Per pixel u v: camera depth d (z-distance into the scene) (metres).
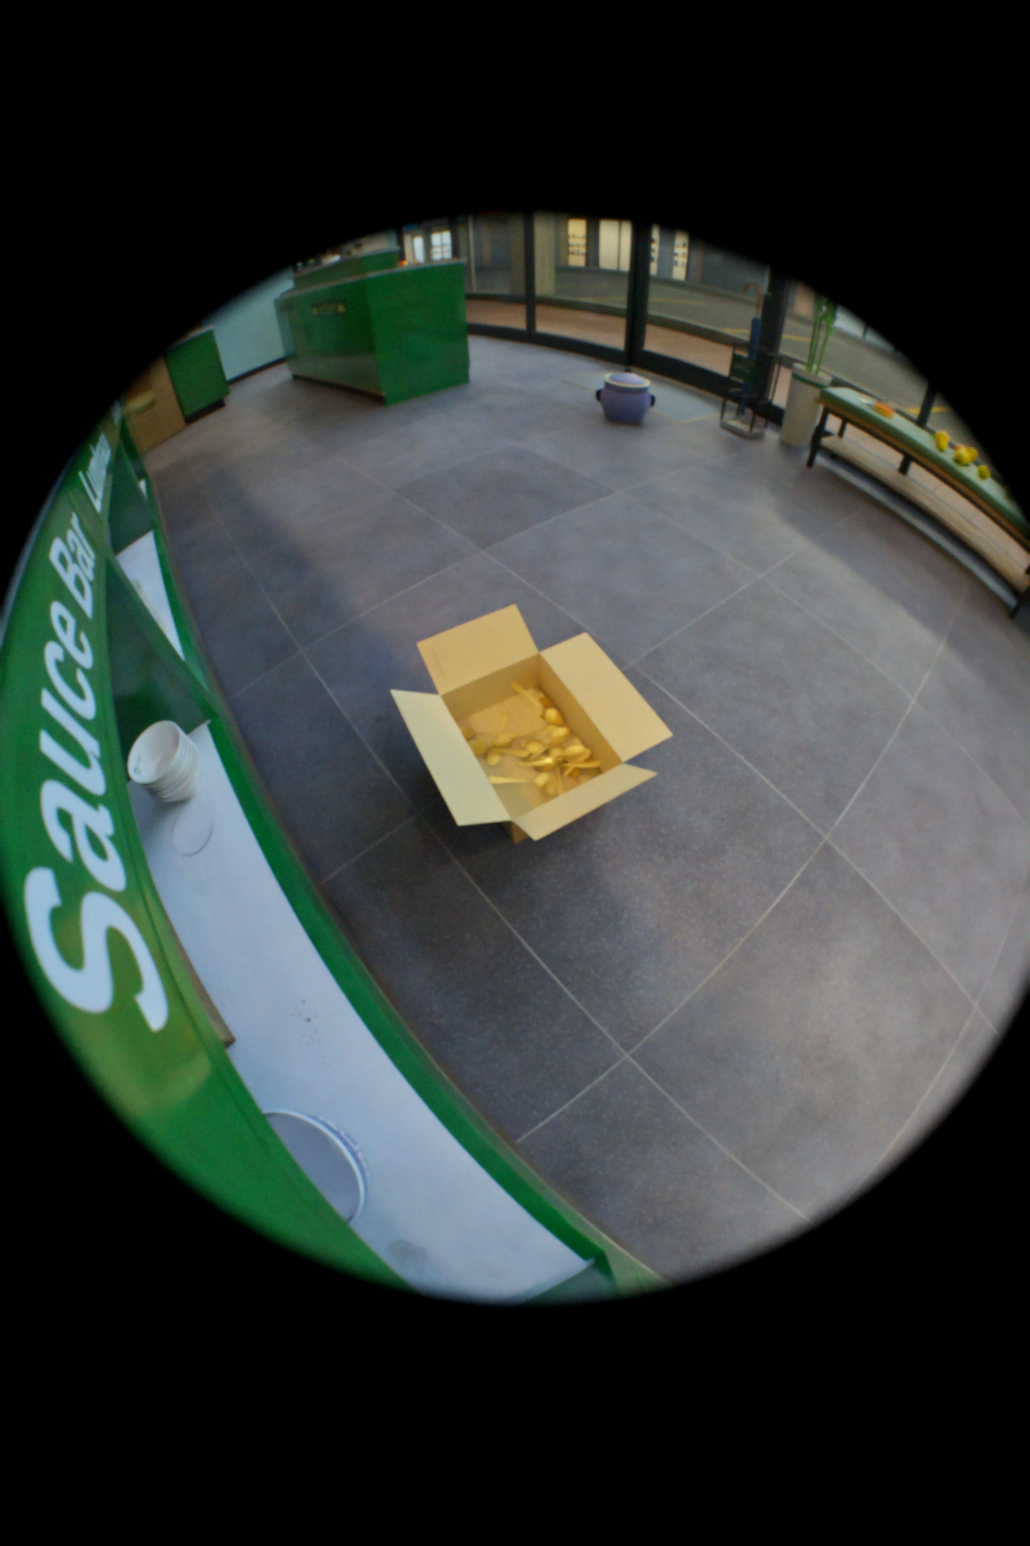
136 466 1.474
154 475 2.156
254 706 1.115
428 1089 0.500
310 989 0.560
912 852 0.886
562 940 0.836
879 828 0.921
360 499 1.611
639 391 1.817
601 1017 0.763
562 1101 0.687
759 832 0.930
